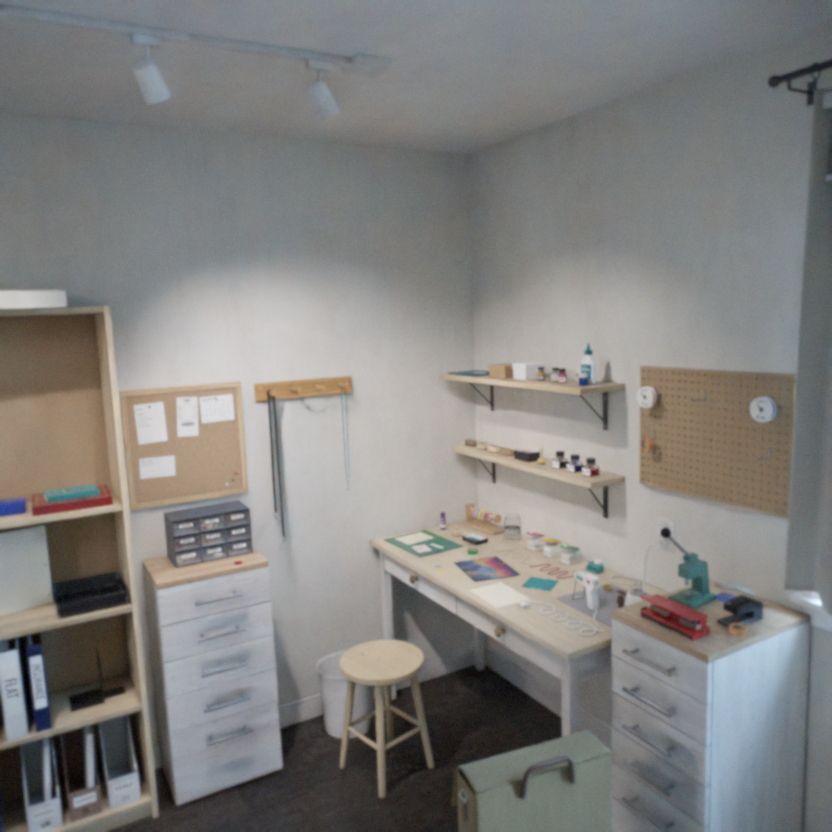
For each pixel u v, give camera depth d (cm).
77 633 262.6
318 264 297.2
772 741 201.2
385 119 264.5
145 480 270.3
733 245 215.6
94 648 266.1
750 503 216.9
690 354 233.1
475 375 307.1
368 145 303.0
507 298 313.7
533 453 292.6
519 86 231.2
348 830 245.5
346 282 304.2
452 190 325.5
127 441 265.2
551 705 313.8
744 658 190.8
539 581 263.6
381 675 259.8
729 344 220.2
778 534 212.2
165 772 276.5
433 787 266.2
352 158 300.0
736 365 218.8
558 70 217.0
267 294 287.7
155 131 261.0
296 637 309.1
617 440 265.1
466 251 332.5
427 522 336.7
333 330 303.4
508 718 309.4
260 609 267.8
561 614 234.7
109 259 257.6
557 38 191.1
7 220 240.8
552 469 278.5
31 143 242.1
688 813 194.1
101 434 260.0
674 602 203.1
